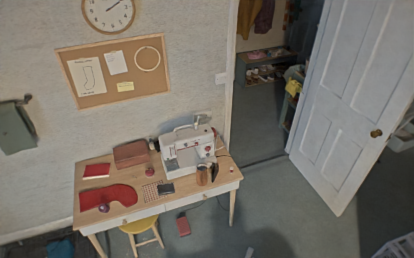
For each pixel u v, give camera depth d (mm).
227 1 1493
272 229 2173
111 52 1428
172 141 1556
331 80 1961
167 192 1580
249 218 2258
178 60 1620
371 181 2548
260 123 3287
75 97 1509
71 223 2194
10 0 1109
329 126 2101
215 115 2031
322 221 2220
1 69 1273
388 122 1560
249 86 3991
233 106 3579
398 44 1393
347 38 1721
